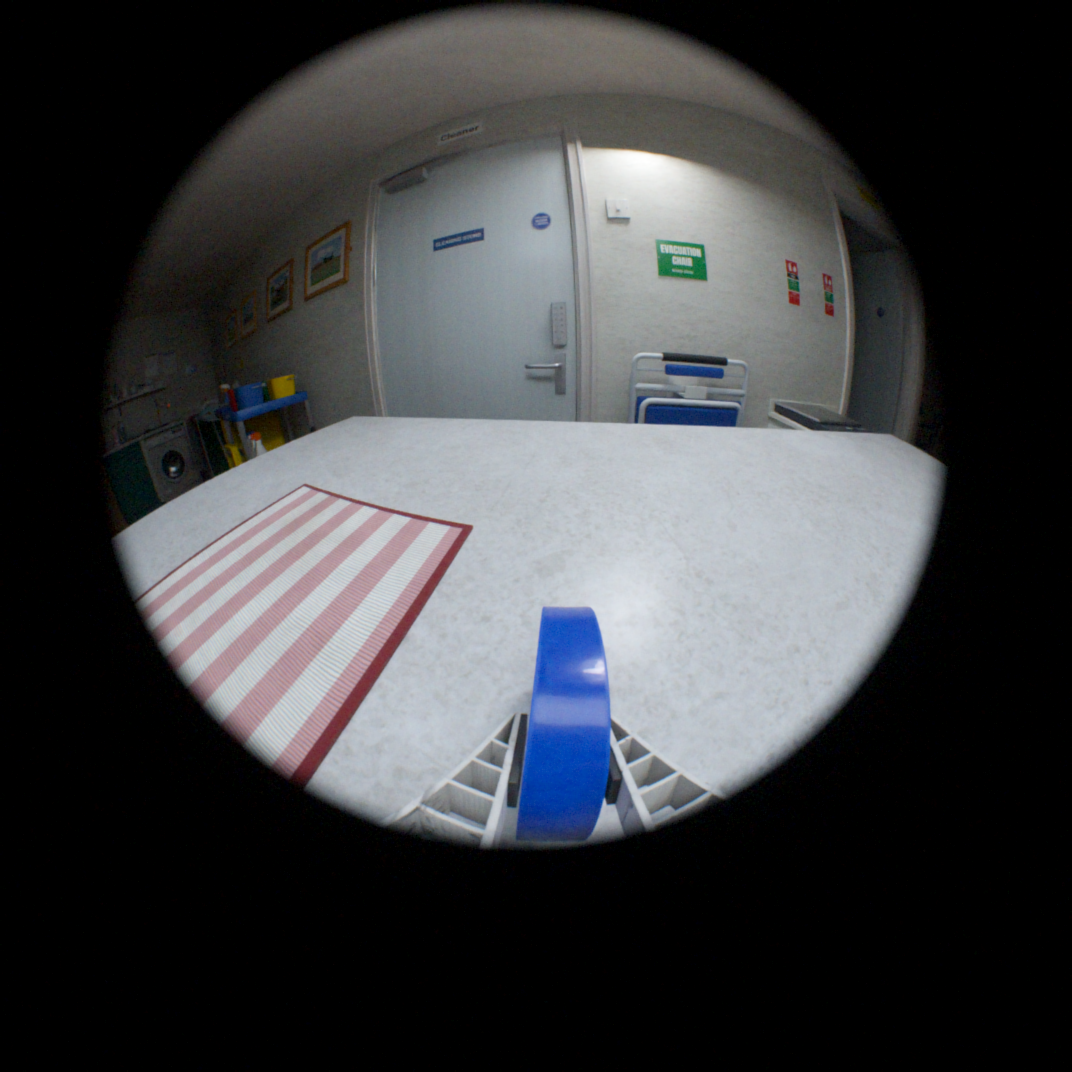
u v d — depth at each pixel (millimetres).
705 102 360
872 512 125
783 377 730
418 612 144
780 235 545
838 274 474
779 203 485
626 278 808
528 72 407
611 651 115
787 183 418
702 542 193
